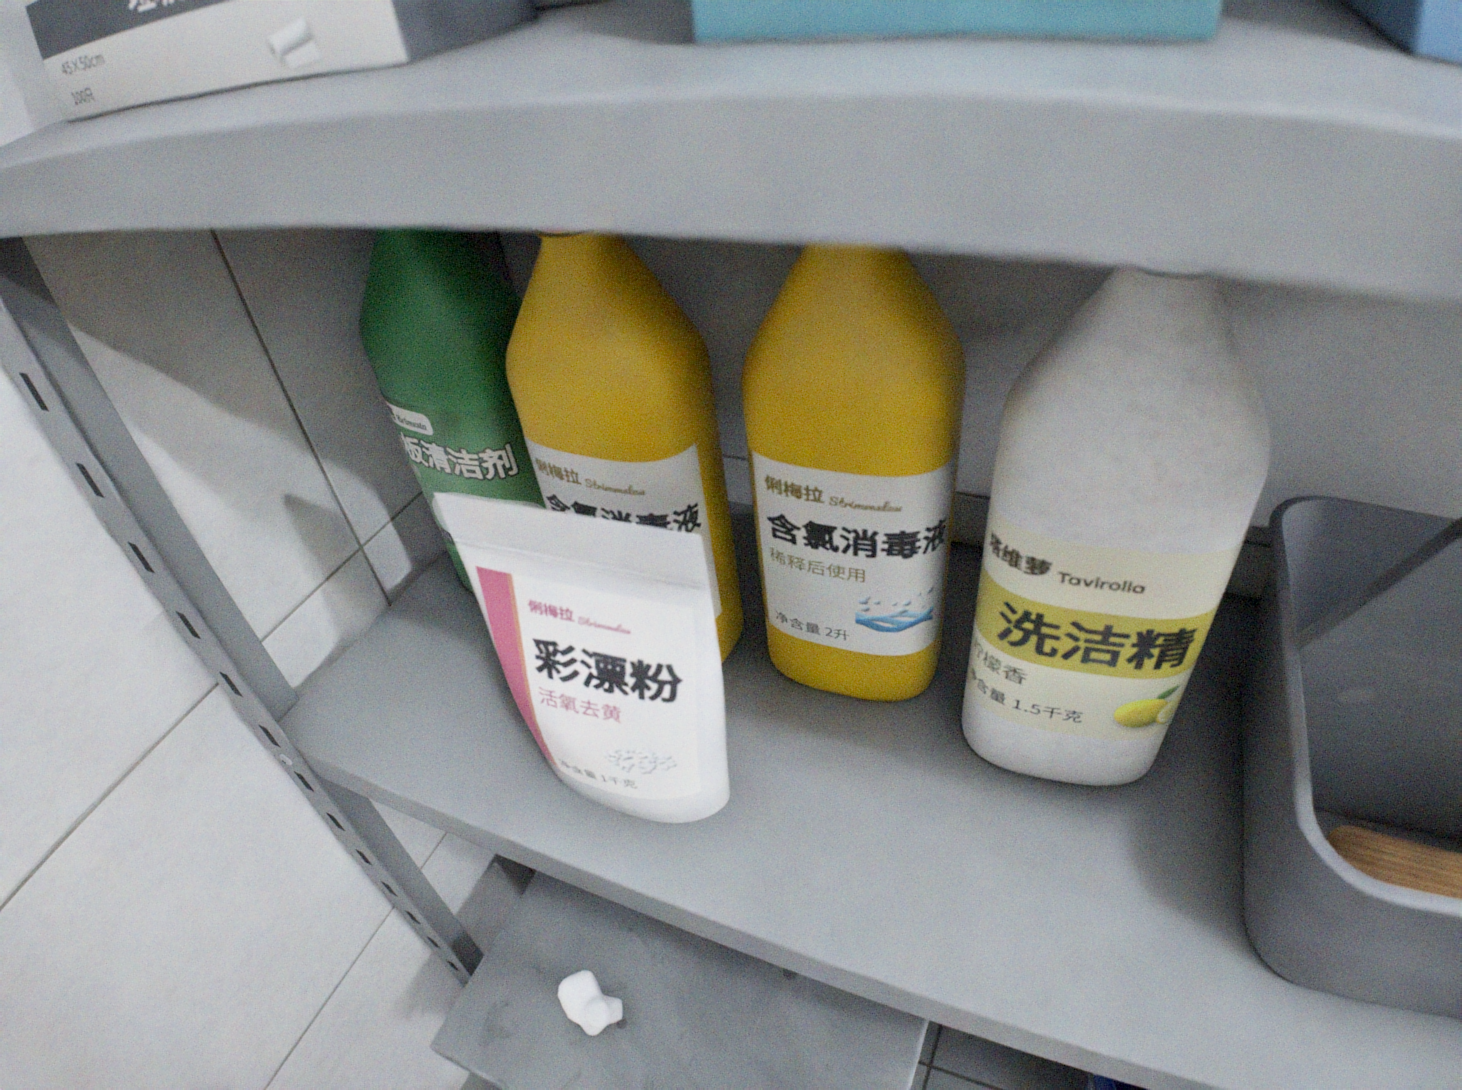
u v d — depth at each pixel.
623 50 0.195
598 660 0.373
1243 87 0.118
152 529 0.413
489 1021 0.655
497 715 0.501
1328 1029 0.313
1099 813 0.409
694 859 0.414
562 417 0.397
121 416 0.404
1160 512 0.302
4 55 0.304
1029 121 0.125
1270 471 0.459
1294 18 0.178
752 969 0.672
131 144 0.209
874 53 0.158
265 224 0.208
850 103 0.134
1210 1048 0.316
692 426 0.401
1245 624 0.494
